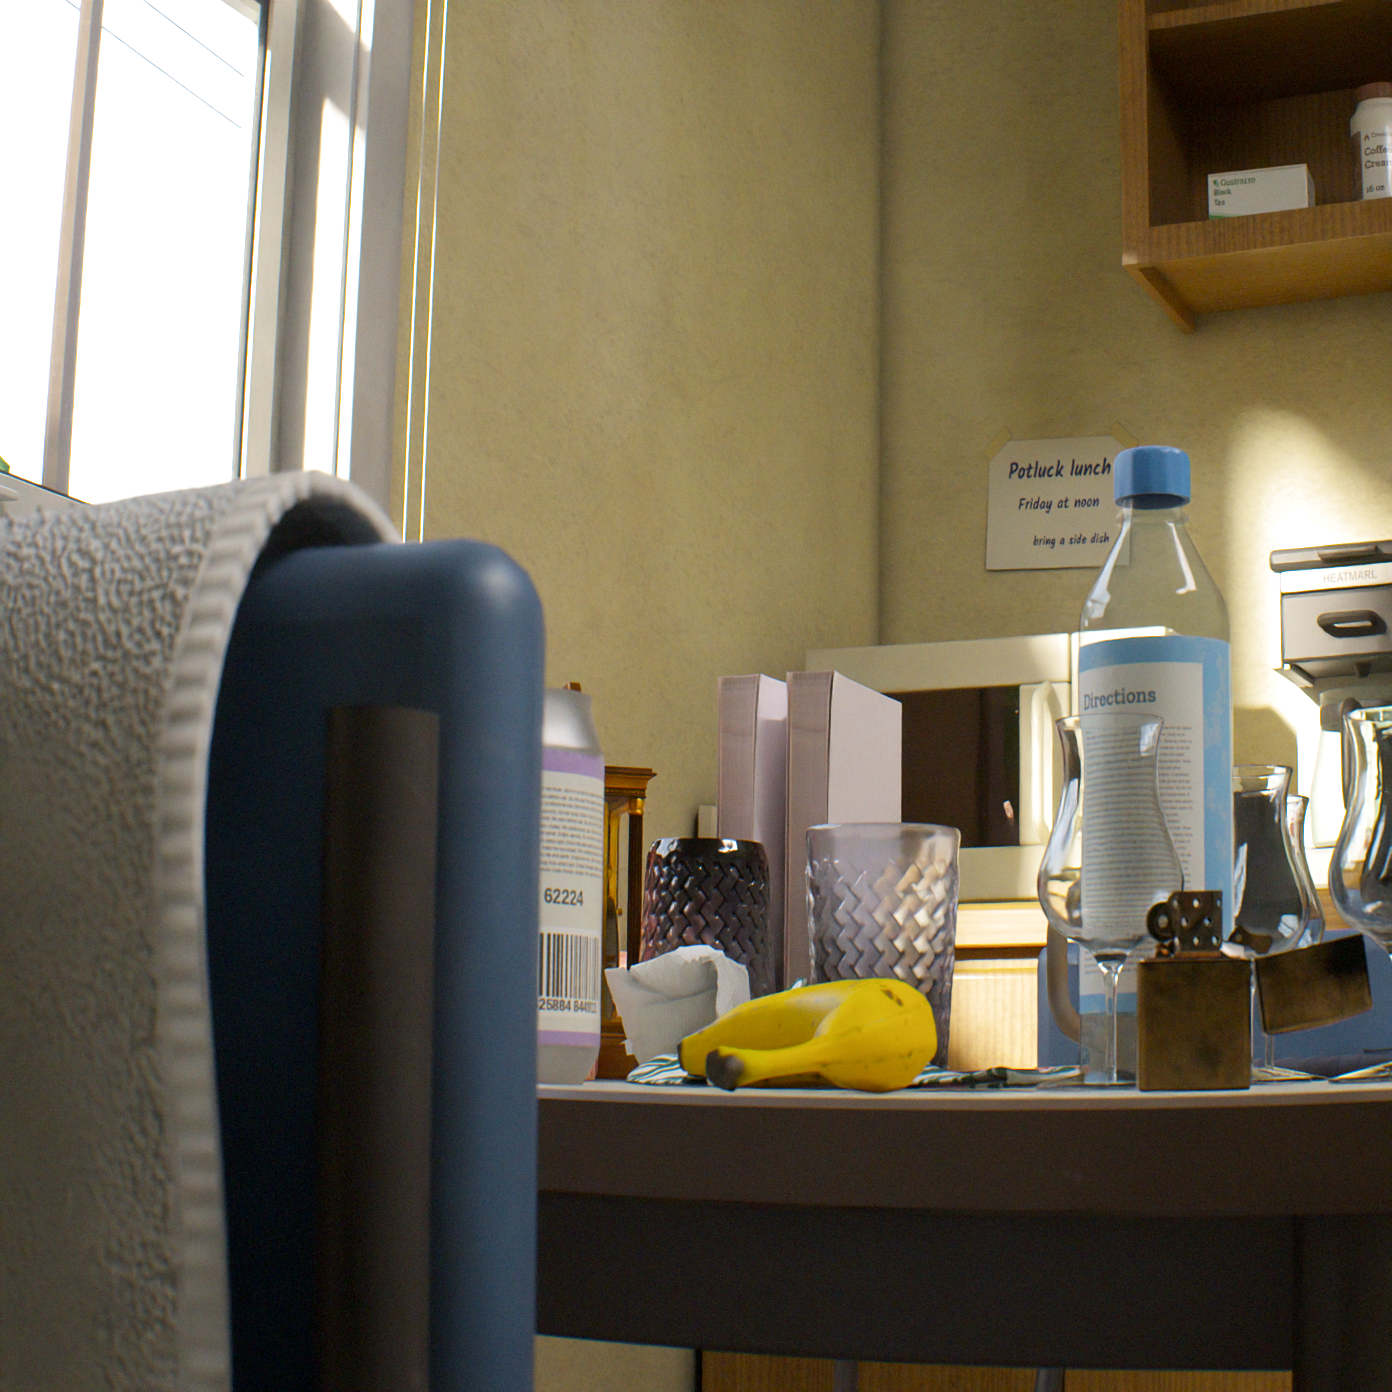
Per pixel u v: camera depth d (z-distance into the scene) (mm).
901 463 3566
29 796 431
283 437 2284
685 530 2958
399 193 2377
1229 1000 781
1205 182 3469
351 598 450
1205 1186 673
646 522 2862
